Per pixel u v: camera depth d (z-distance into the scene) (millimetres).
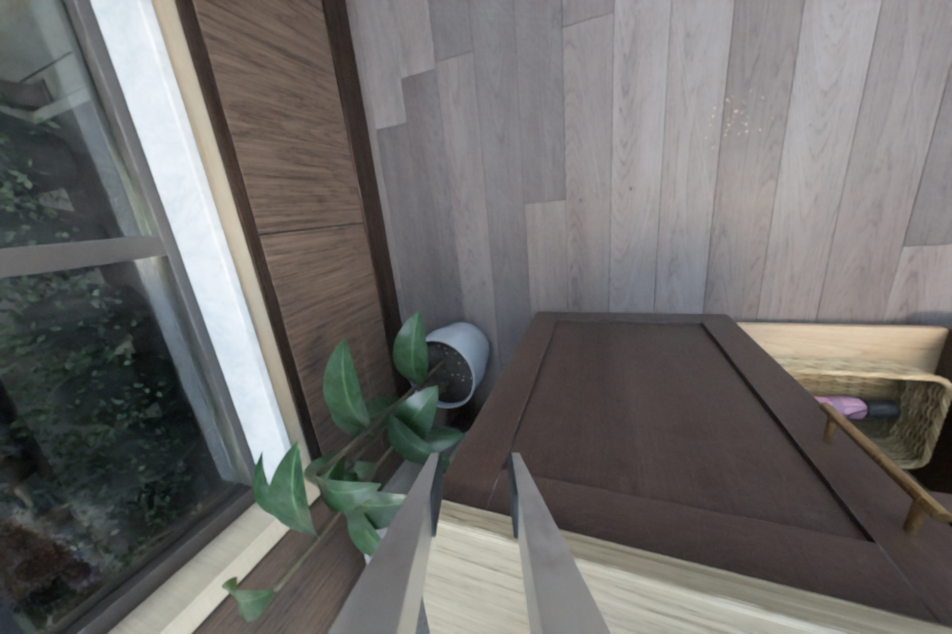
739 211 851
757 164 811
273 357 832
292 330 876
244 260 763
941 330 711
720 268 904
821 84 732
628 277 994
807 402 492
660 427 485
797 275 849
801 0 705
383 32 1031
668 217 911
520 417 533
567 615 95
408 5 982
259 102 786
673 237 921
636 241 957
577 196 976
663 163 878
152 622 642
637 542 322
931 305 777
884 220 762
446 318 1270
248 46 761
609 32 835
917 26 661
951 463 699
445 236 1167
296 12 878
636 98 856
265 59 799
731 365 629
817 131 757
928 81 677
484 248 1129
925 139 703
